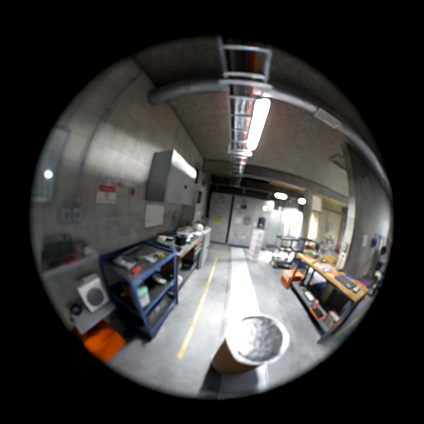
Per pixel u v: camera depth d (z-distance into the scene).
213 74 0.480
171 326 0.799
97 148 0.425
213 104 1.003
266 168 2.883
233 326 0.478
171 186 1.229
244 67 0.217
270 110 0.877
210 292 1.590
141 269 0.645
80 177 0.352
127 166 0.812
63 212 0.246
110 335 0.246
